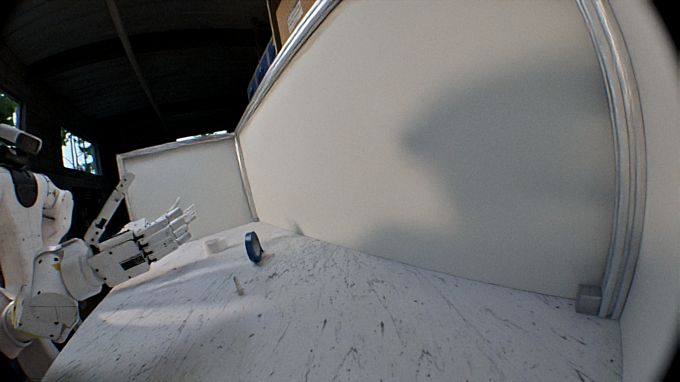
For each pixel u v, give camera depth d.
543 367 0.117
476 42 0.203
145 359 0.225
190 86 3.596
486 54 0.200
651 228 0.067
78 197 2.231
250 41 2.645
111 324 0.315
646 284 0.063
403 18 0.270
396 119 0.347
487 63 0.203
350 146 0.463
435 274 0.346
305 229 0.774
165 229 0.292
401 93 0.323
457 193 0.292
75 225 2.062
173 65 2.726
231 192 1.291
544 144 0.178
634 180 0.090
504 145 0.219
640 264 0.080
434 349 0.197
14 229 0.187
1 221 0.155
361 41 0.351
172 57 2.531
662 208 0.051
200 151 1.175
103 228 0.203
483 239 0.271
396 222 0.409
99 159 3.231
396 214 0.404
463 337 0.198
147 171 0.995
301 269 0.502
